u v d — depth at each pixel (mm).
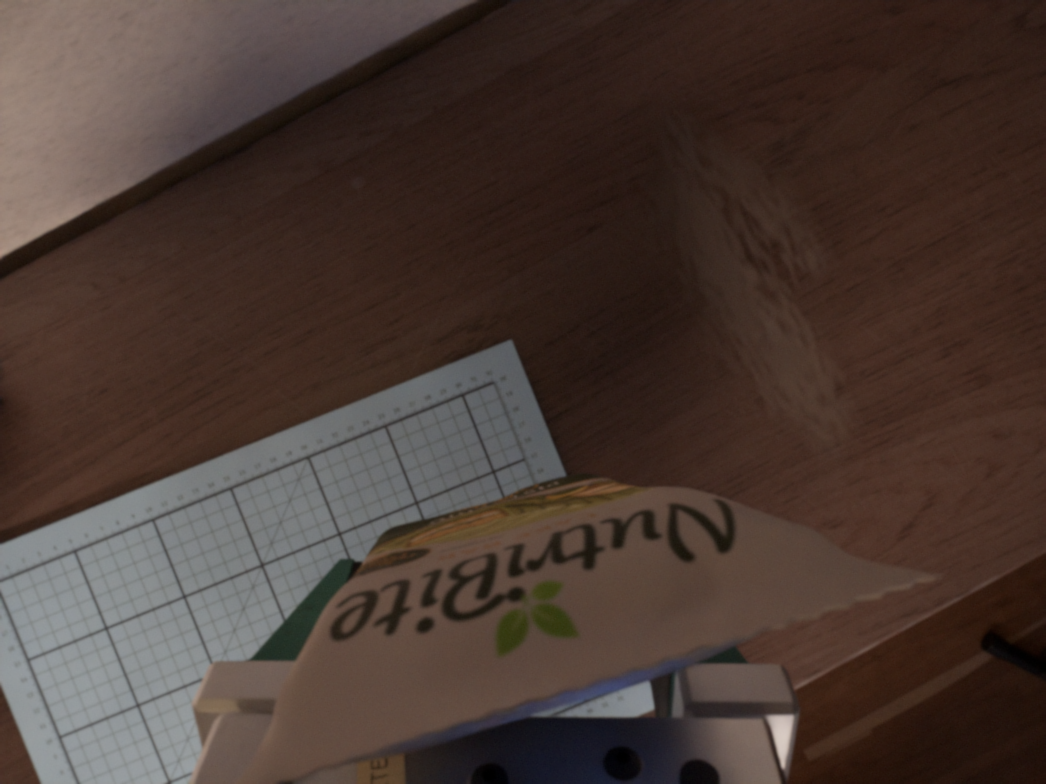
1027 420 526
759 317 523
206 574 517
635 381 523
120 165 491
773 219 523
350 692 101
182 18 387
